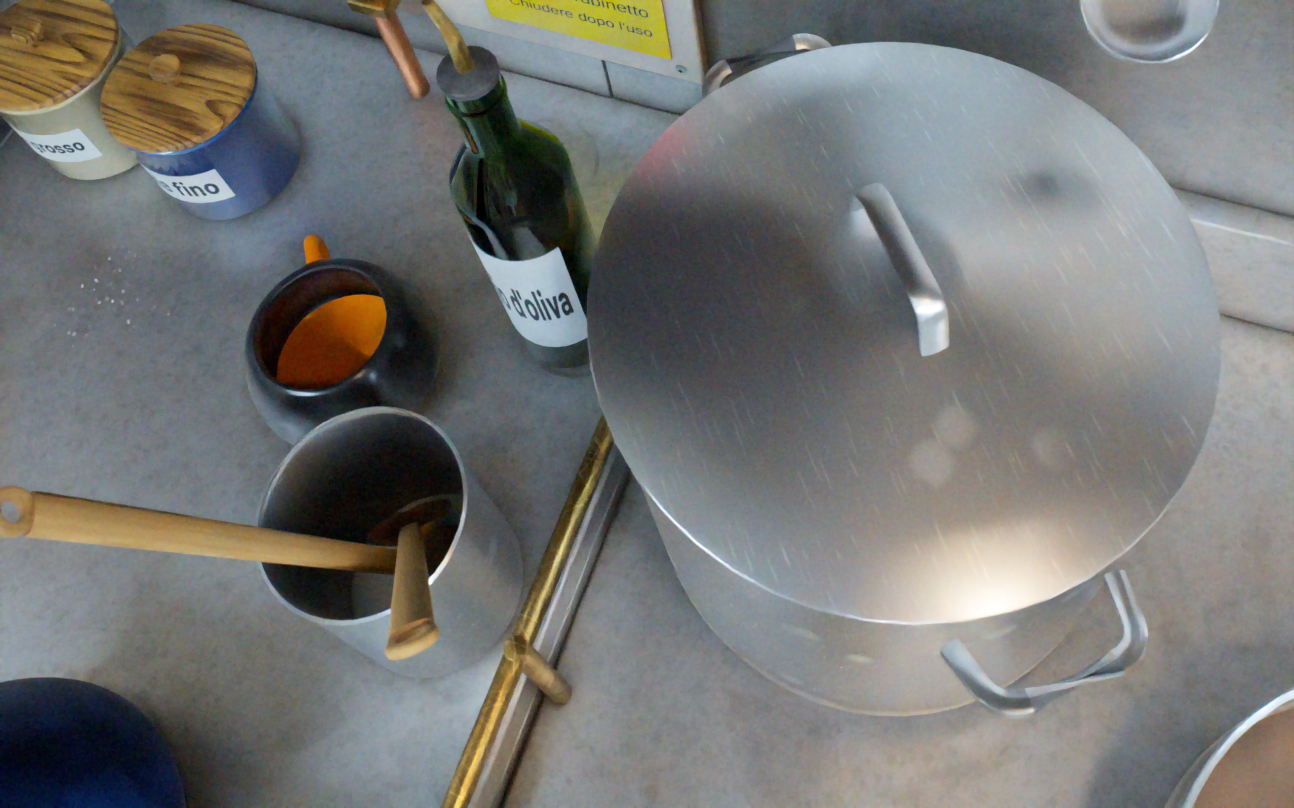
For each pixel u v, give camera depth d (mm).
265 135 827
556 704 704
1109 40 529
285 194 863
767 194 547
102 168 873
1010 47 691
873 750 678
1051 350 495
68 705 596
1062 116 567
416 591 502
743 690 700
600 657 717
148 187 876
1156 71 665
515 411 759
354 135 887
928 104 572
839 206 535
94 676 691
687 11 750
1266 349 788
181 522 540
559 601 697
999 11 670
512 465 740
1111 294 510
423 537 659
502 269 663
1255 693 679
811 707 693
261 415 741
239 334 805
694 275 530
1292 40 612
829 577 462
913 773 670
